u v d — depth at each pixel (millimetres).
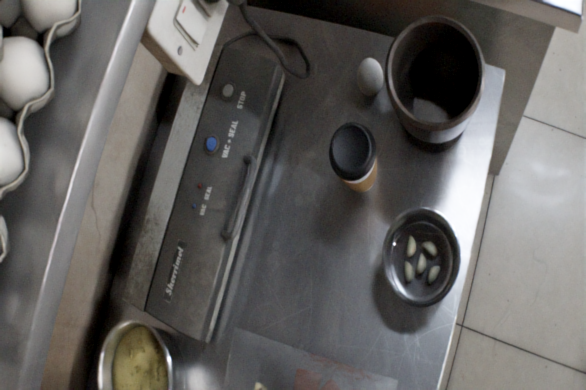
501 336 1297
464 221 636
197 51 384
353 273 669
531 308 1285
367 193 686
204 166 704
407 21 833
